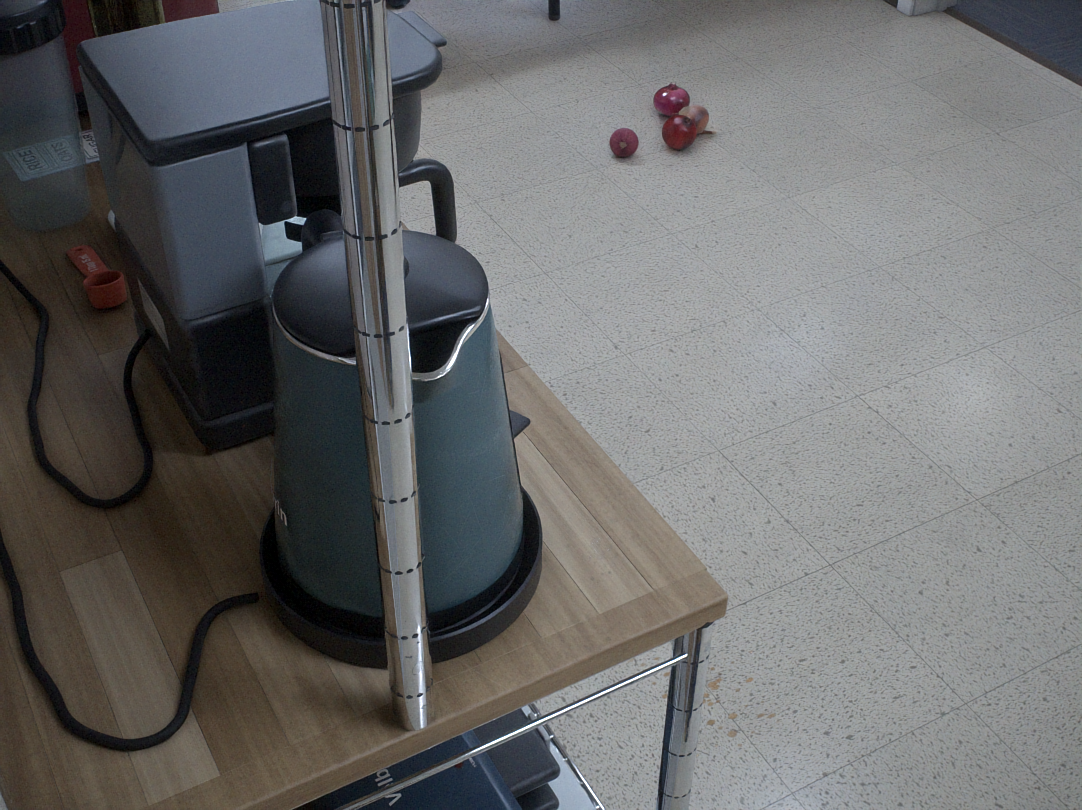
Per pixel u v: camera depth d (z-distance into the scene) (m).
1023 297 2.672
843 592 2.069
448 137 3.148
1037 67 3.450
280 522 0.813
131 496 0.921
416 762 1.087
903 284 2.703
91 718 0.784
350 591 0.793
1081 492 2.244
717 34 3.586
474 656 0.822
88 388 1.016
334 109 0.531
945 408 2.408
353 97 0.522
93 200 1.221
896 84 3.372
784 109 3.266
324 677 0.809
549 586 0.866
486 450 0.771
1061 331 2.586
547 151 3.101
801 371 2.486
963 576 2.097
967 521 2.189
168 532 0.900
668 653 1.975
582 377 2.467
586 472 0.949
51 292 1.110
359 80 0.518
